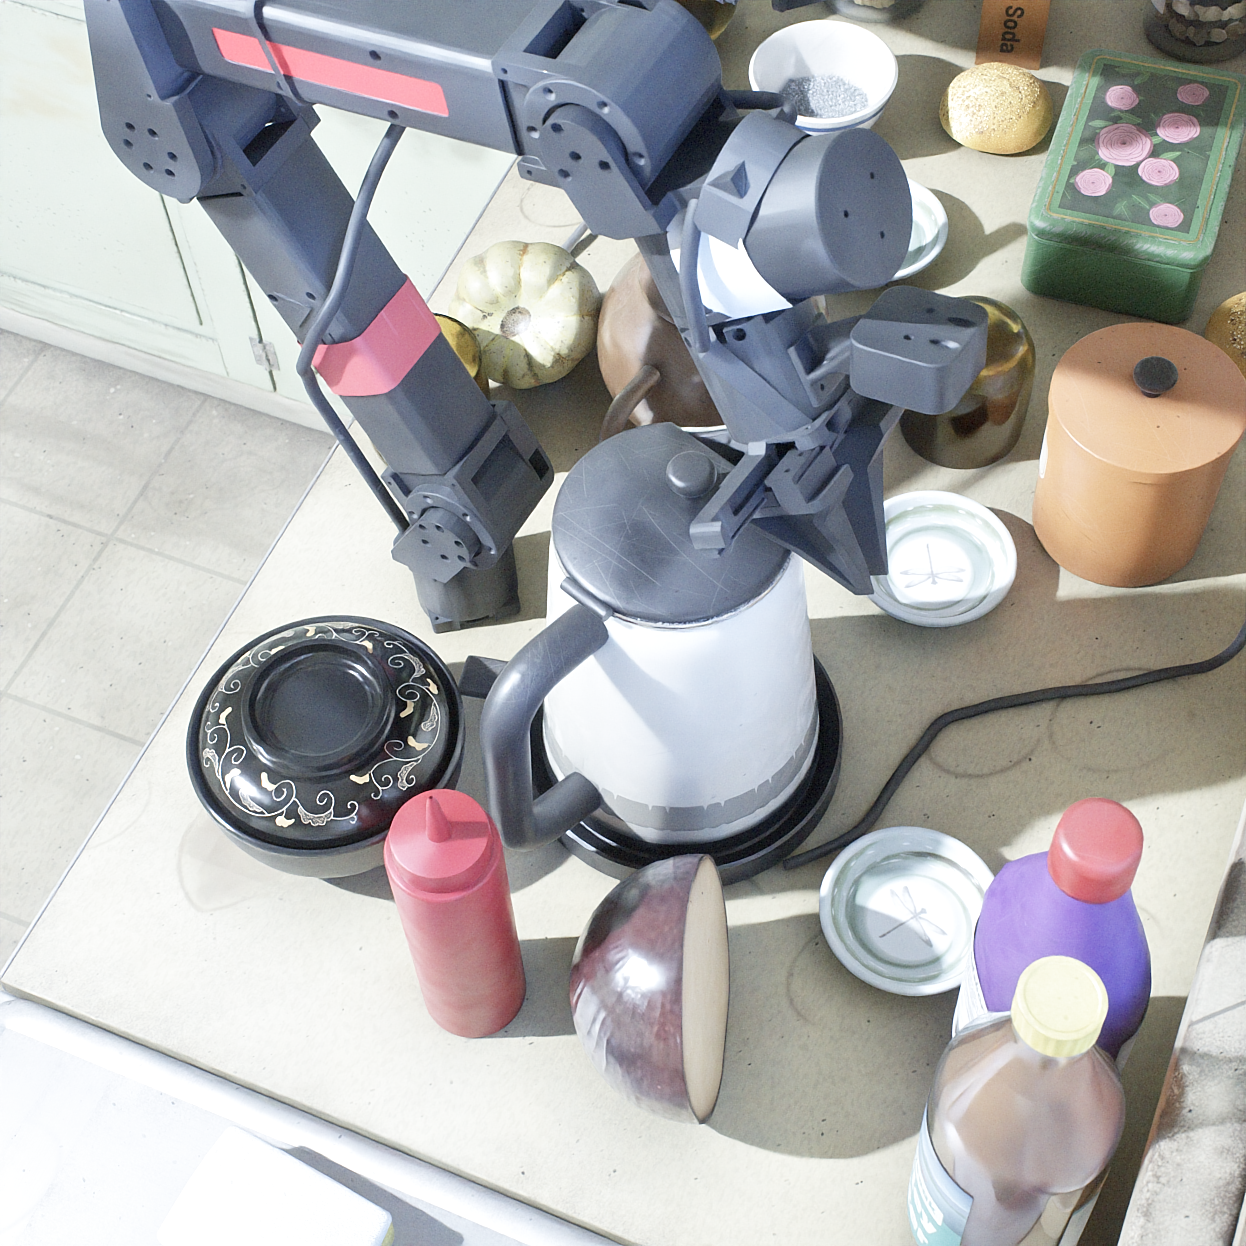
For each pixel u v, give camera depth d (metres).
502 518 1.105
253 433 2.470
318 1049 1.066
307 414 2.449
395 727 1.071
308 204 1.000
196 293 2.253
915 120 1.427
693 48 0.816
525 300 1.249
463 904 0.937
